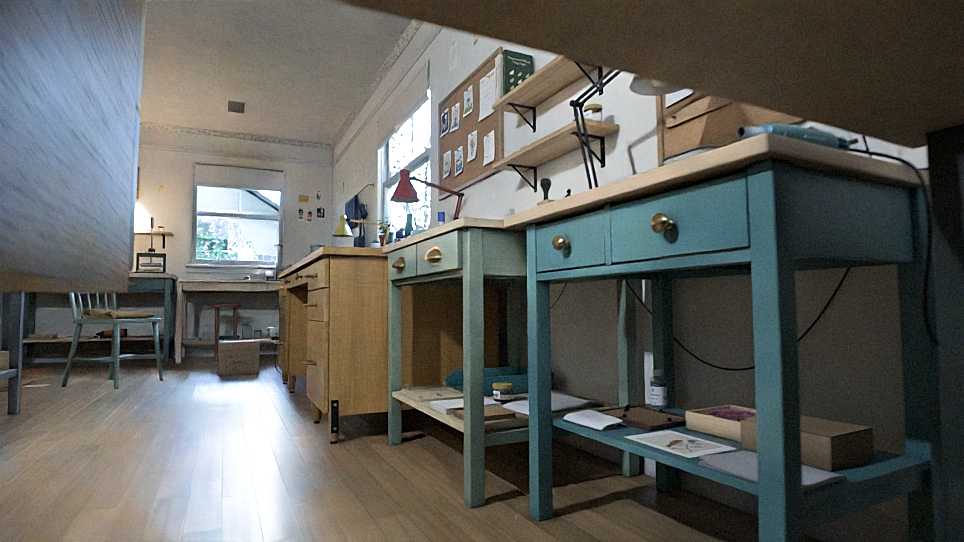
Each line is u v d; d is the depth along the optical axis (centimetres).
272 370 434.9
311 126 570.2
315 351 215.3
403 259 181.5
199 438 206.2
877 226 86.7
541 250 126.6
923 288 83.0
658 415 126.4
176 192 562.1
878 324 103.4
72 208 19.4
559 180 205.7
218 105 506.4
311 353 224.8
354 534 118.1
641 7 40.9
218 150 583.2
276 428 223.8
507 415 147.6
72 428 221.3
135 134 32.4
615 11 41.5
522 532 118.8
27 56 14.4
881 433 102.2
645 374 161.7
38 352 499.8
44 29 15.6
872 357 104.2
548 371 128.3
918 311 91.0
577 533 117.9
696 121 144.3
